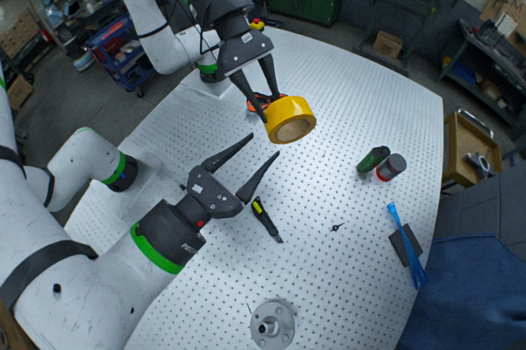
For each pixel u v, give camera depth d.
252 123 0.724
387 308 0.457
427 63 2.441
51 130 1.812
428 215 0.576
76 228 0.528
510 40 1.246
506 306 0.203
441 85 2.212
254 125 0.720
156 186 0.611
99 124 1.810
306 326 0.445
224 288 0.487
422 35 2.243
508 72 1.292
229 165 0.648
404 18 2.201
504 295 0.240
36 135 1.790
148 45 0.501
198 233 0.254
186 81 0.810
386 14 2.316
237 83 0.304
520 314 0.160
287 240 0.548
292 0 2.474
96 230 0.533
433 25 2.001
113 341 0.090
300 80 0.835
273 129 0.357
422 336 0.451
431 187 0.621
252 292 0.485
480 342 0.236
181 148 0.675
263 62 0.316
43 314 0.059
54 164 0.348
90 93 2.074
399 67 2.296
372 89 0.829
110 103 1.952
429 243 0.534
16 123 1.970
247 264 0.517
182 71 2.146
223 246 0.537
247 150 0.673
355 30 2.701
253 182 0.304
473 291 0.354
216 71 0.759
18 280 0.055
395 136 0.715
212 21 0.227
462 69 2.071
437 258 0.622
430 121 0.762
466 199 0.623
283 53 0.930
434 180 0.633
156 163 0.629
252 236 0.551
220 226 0.561
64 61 2.707
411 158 0.672
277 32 1.034
